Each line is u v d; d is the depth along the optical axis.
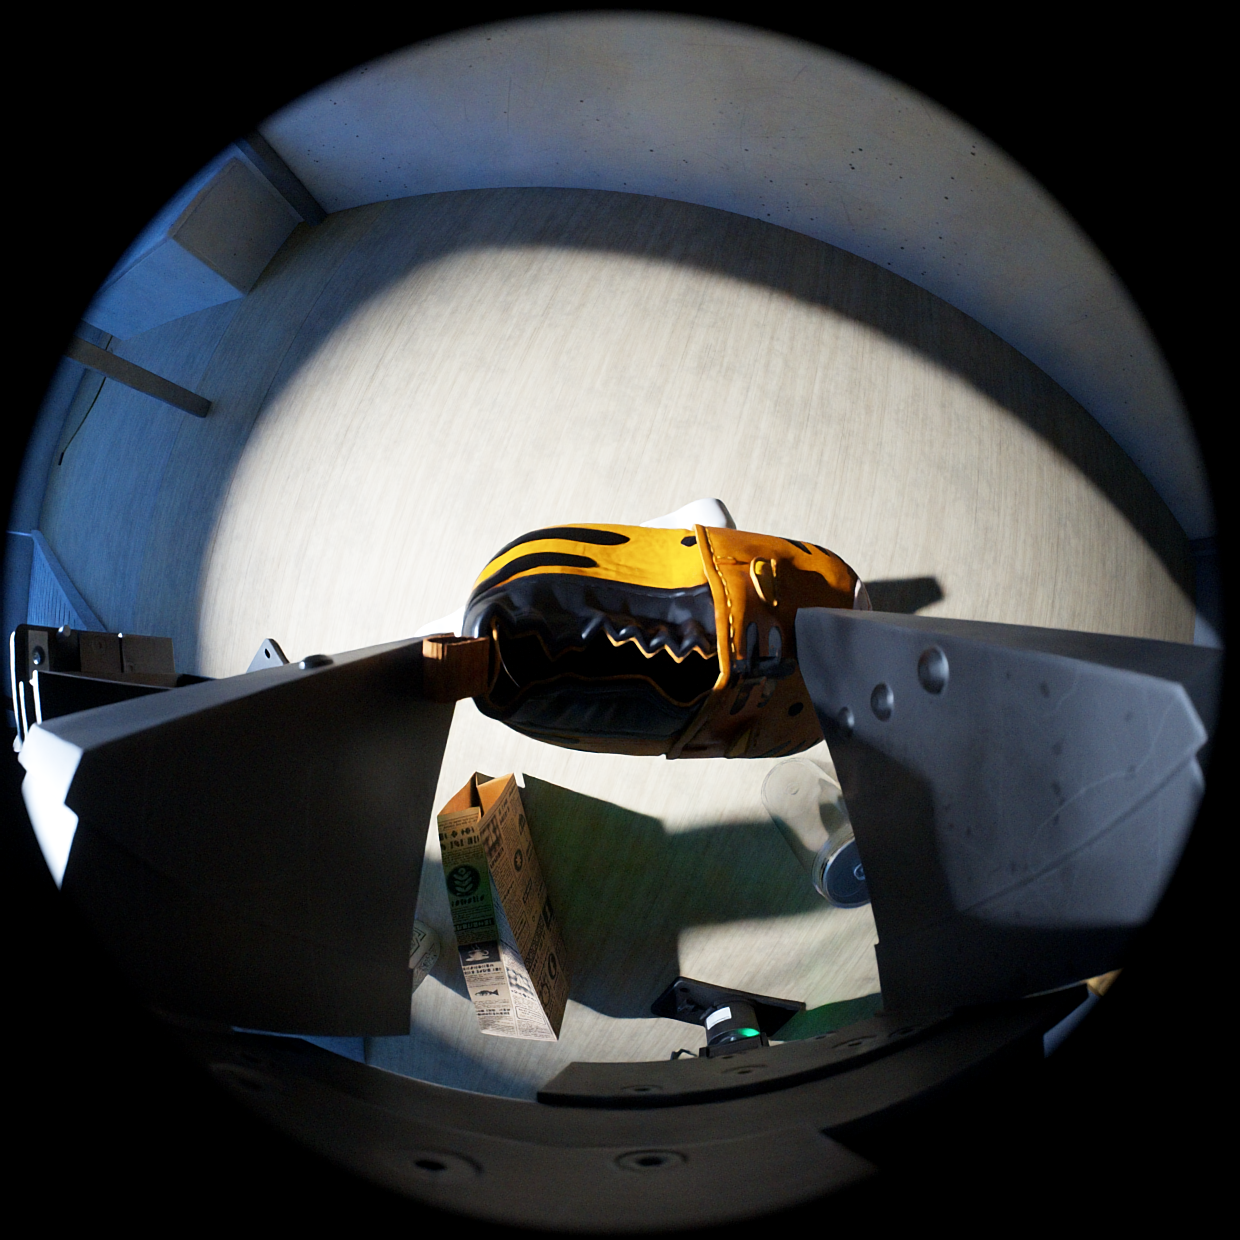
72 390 0.534
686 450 0.413
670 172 0.362
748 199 0.374
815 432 0.404
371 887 0.053
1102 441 0.363
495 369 0.426
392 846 0.062
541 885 0.405
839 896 0.232
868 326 0.397
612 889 0.417
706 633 0.097
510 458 0.424
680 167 0.348
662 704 0.096
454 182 0.416
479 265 0.429
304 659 0.055
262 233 0.400
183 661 0.461
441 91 0.219
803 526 0.405
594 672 0.128
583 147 0.337
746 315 0.407
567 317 0.421
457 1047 0.433
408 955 0.057
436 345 0.431
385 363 0.436
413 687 0.079
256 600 0.448
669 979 0.413
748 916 0.407
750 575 0.104
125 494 0.485
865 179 0.262
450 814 0.316
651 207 0.414
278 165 0.272
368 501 0.435
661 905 0.414
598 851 0.418
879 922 0.054
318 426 0.442
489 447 0.426
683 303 0.412
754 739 0.113
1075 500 0.373
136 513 0.479
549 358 0.422
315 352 0.445
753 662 0.096
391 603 0.433
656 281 0.414
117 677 0.069
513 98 0.247
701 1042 0.409
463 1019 0.431
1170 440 0.235
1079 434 0.369
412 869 0.067
